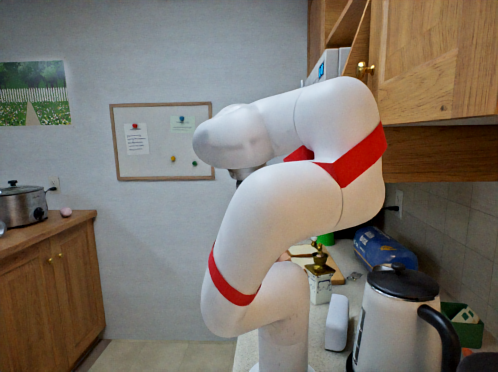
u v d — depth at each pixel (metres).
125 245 2.025
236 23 1.731
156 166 1.901
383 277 0.552
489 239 0.746
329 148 0.320
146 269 2.051
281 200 0.264
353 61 0.650
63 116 1.880
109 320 2.139
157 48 1.778
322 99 0.314
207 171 1.891
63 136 1.906
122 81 1.824
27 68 1.835
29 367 1.465
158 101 1.836
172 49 1.775
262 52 1.754
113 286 2.087
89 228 1.952
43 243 1.560
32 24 1.788
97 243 2.032
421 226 1.086
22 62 1.830
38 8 1.769
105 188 1.957
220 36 1.749
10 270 1.367
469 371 0.189
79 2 1.752
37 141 1.920
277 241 0.274
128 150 1.890
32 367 1.483
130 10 1.746
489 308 0.748
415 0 0.433
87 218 1.883
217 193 1.926
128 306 2.111
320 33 1.284
